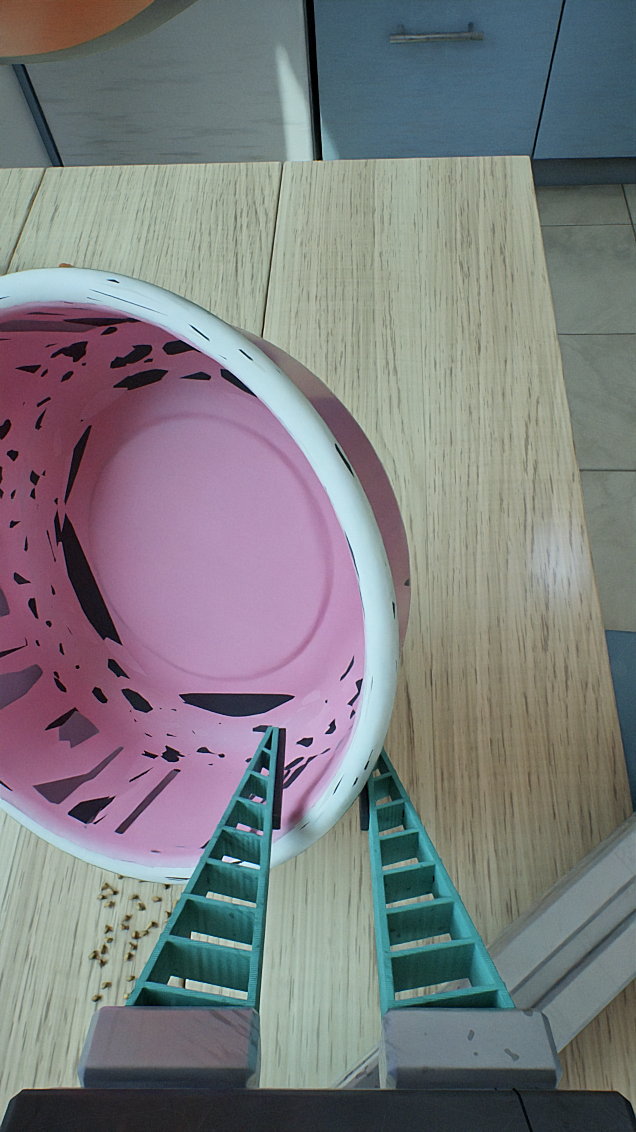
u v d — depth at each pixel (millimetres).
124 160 1513
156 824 214
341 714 223
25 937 248
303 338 382
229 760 241
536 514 321
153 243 427
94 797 223
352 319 387
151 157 1505
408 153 1502
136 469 230
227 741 246
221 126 1442
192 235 429
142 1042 118
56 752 233
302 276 406
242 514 221
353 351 376
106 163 1521
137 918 249
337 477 144
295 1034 230
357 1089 115
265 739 192
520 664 287
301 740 231
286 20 1272
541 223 1559
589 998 205
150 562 239
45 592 256
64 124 1452
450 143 1480
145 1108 102
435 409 354
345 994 235
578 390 1325
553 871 250
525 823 258
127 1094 104
